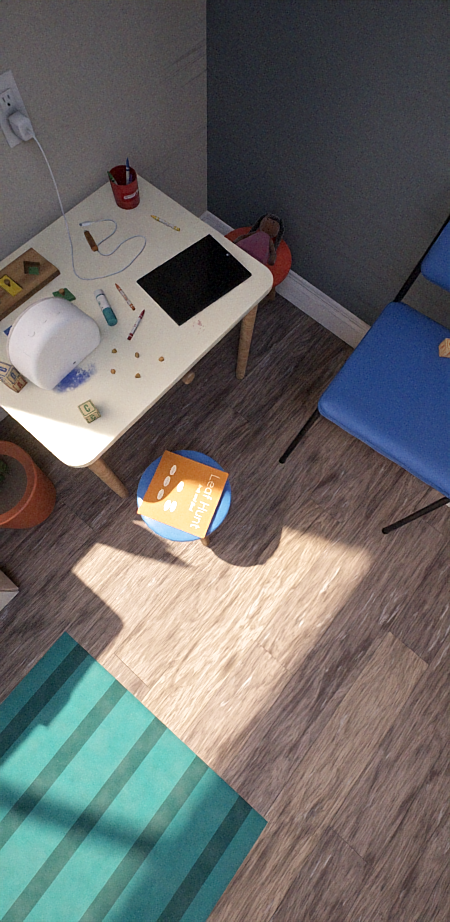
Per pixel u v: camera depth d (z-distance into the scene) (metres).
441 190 0.956
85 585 1.258
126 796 1.100
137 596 1.256
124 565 1.281
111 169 1.010
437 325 1.060
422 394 0.992
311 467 1.408
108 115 0.991
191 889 1.048
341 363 1.536
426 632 1.266
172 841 1.076
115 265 1.011
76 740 1.133
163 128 1.143
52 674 1.177
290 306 1.601
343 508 1.370
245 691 1.193
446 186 0.943
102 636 1.218
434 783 1.148
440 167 0.922
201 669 1.205
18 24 0.741
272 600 1.272
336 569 1.310
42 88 0.840
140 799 1.099
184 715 1.168
